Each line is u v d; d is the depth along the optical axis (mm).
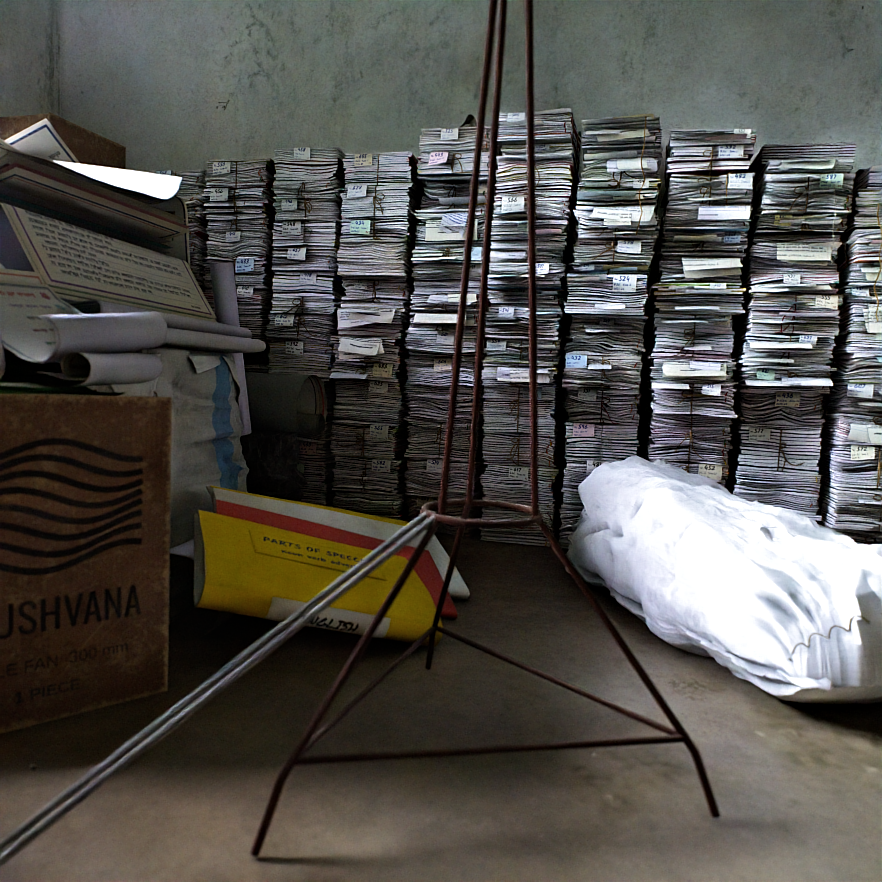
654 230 1989
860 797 891
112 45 2788
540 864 738
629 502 1604
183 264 1923
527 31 838
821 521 2097
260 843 724
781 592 1143
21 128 2339
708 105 2299
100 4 2787
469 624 1458
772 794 888
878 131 2192
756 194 2051
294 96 2627
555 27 2394
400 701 1096
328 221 2298
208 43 2692
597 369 2087
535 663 1270
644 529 1495
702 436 2070
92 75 2817
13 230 1456
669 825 815
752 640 1144
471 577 1810
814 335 1927
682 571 1308
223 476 1782
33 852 720
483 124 833
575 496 2169
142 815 788
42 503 955
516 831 791
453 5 2468
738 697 1168
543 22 2402
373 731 999
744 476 2092
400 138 2544
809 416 2023
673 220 1990
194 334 1617
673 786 896
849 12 2188
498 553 2078
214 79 2697
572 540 1878
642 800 862
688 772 930
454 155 2141
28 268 1544
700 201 1976
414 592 1370
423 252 2187
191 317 1815
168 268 1839
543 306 2132
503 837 779
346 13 2559
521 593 1692
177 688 1104
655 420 2097
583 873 728
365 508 2331
